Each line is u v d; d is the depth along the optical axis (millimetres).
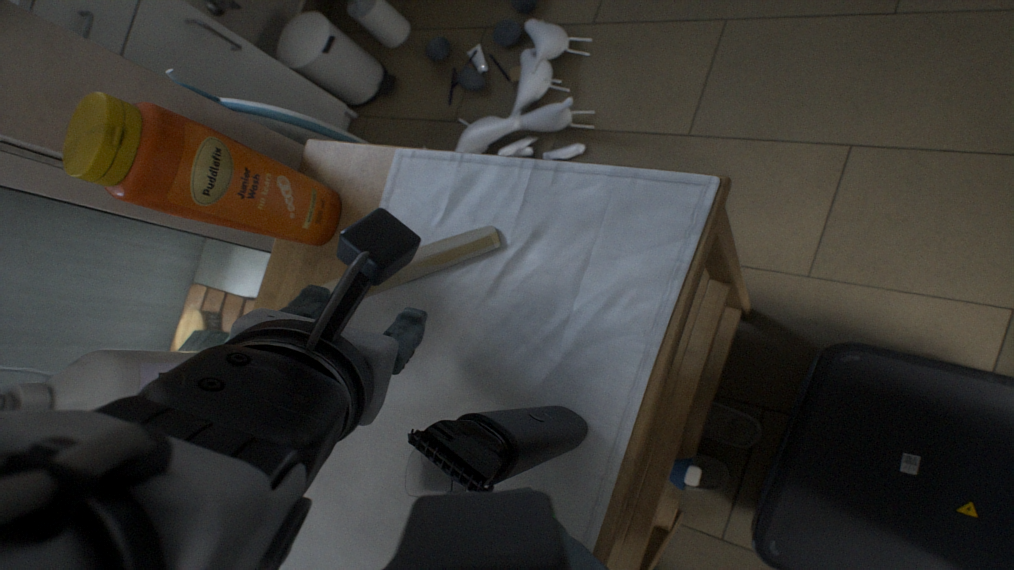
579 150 1277
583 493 392
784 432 954
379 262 210
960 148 980
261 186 442
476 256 458
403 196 500
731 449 1072
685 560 1080
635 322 393
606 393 395
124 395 383
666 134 1217
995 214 946
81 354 1406
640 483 681
